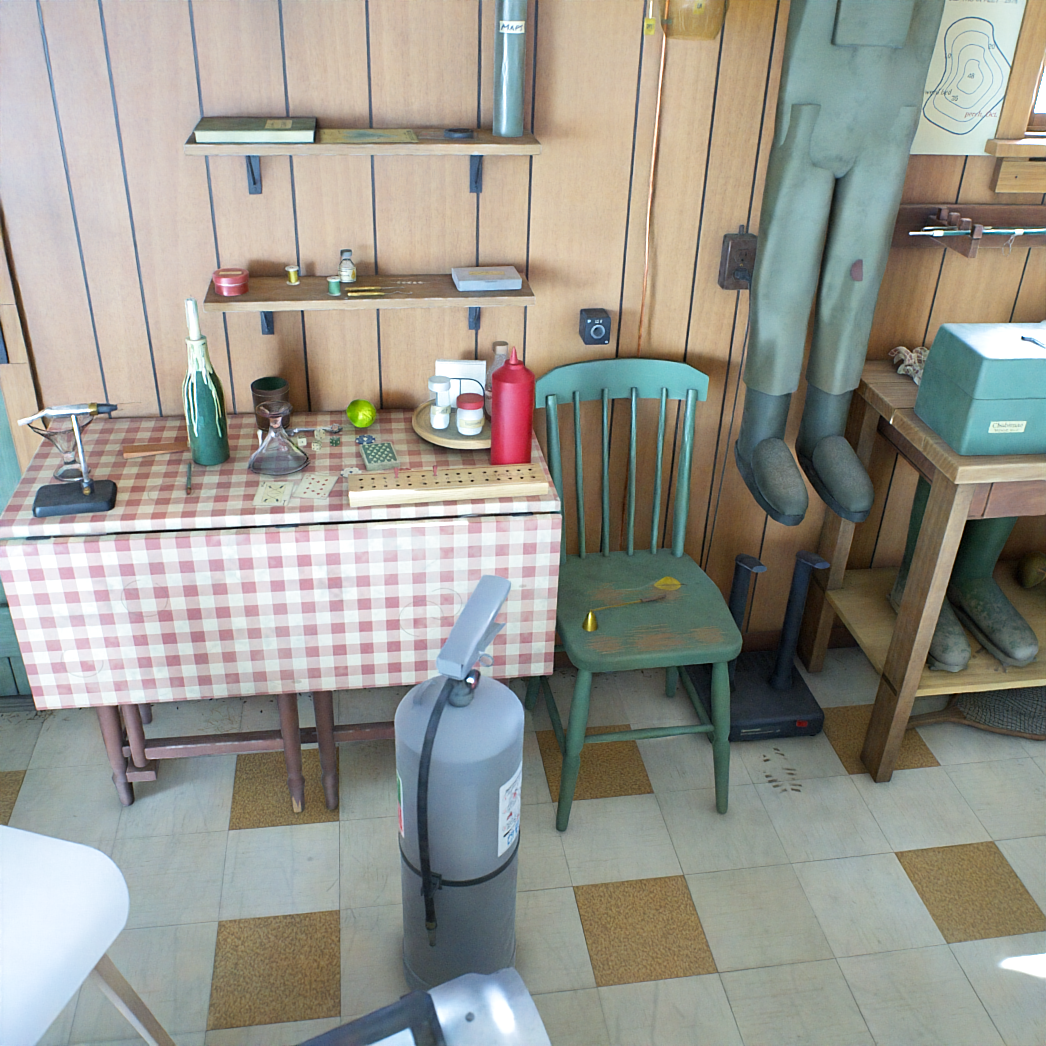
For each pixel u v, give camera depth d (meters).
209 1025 1.771
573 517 2.434
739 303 2.222
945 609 2.320
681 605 2.132
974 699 2.592
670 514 2.470
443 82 1.910
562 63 1.924
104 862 1.490
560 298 2.157
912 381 2.233
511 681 2.601
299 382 2.164
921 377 2.049
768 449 2.114
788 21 1.774
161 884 2.026
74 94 1.827
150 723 2.424
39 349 2.047
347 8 1.824
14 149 1.857
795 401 2.365
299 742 2.110
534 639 2.013
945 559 2.027
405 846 1.667
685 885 2.066
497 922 1.735
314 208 1.990
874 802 2.277
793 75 1.812
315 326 2.109
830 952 1.939
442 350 2.176
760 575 2.604
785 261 1.985
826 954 1.934
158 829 2.147
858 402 2.319
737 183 2.089
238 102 1.875
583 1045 1.763
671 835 2.179
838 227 1.967
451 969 1.756
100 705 1.940
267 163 1.936
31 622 1.827
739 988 1.867
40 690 1.902
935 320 2.313
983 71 2.041
